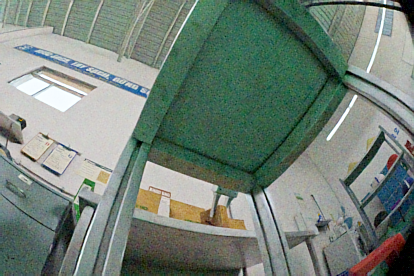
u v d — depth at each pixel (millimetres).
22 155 989
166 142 305
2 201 295
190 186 1718
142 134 263
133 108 2510
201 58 234
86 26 4351
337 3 101
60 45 3495
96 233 123
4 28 2934
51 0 3558
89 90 2593
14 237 242
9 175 383
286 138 300
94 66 3215
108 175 1365
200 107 277
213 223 658
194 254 648
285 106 268
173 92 225
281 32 201
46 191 452
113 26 4432
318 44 169
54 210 418
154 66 5178
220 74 246
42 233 326
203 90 261
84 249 104
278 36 205
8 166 404
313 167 4681
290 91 252
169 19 4360
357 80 155
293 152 276
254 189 325
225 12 195
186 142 315
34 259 237
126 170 216
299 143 265
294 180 3017
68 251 280
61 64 2618
